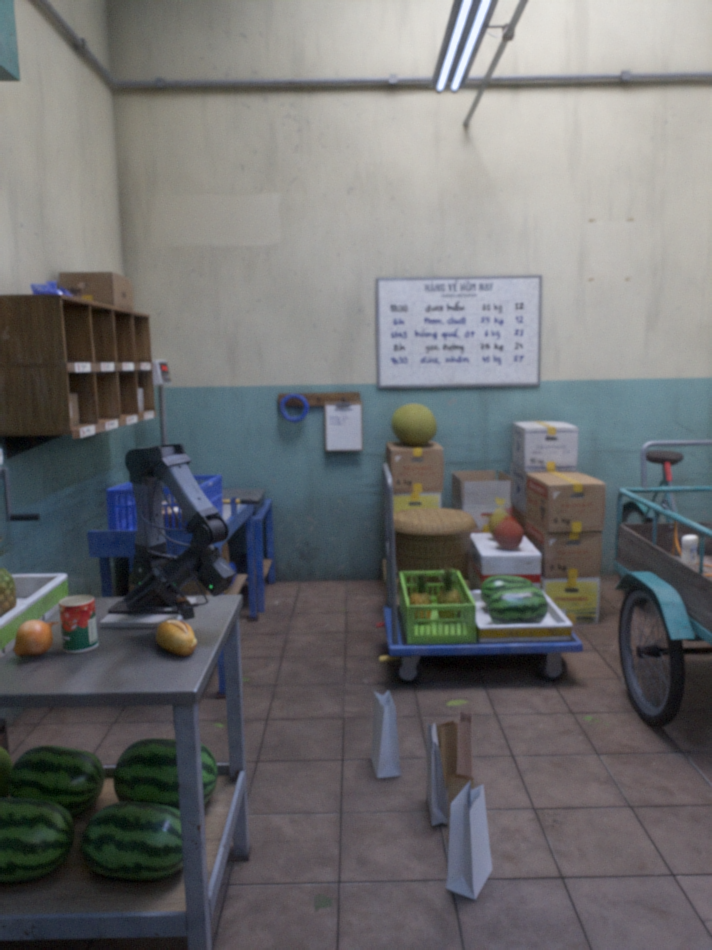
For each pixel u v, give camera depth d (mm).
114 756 2563
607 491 4515
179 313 4325
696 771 2406
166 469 1660
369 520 4531
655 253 4294
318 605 4120
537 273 4307
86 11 3750
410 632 3013
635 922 1767
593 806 2227
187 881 1452
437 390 4409
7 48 2113
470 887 1858
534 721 2756
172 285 4300
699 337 4373
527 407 4429
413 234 4266
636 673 2861
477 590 3759
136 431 4432
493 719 2777
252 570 3852
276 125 4167
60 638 1656
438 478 4049
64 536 3340
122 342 3486
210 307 4322
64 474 3354
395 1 4070
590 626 3723
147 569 1731
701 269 4311
